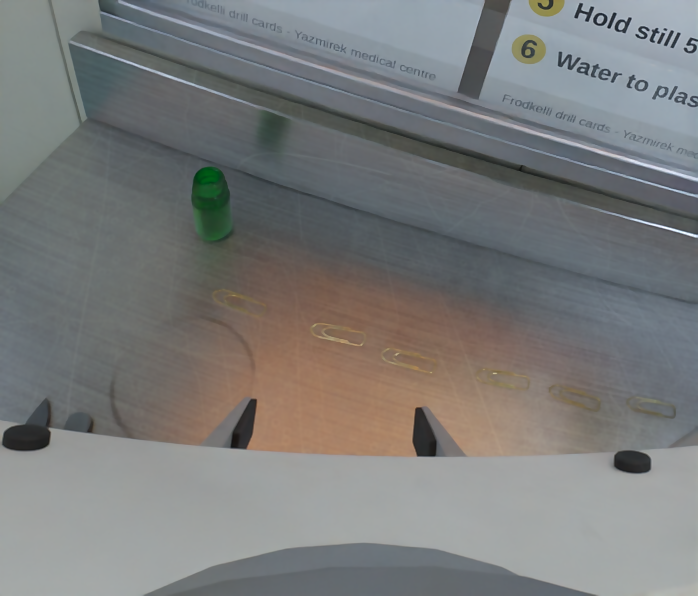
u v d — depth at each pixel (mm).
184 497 59
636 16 234
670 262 353
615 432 294
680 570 53
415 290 335
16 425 65
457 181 338
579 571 52
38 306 263
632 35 238
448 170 334
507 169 342
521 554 55
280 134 340
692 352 345
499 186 335
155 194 337
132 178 340
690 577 51
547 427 288
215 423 248
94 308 272
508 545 57
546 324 339
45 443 64
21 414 223
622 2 232
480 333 324
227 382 265
